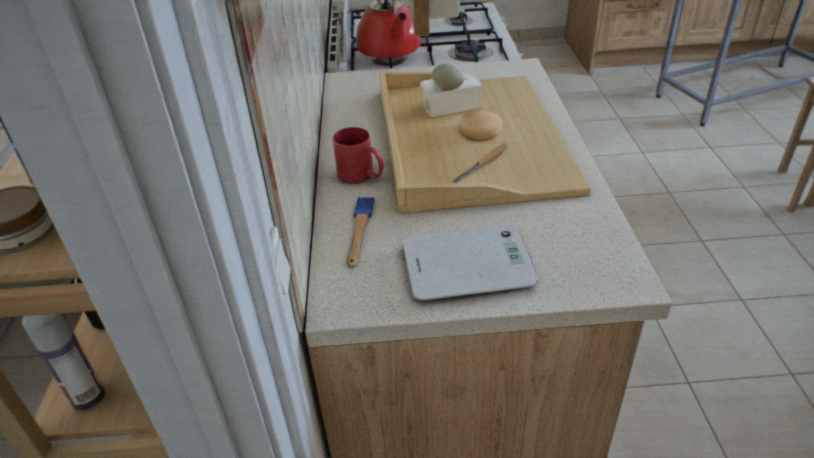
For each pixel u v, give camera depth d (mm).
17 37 491
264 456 861
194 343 703
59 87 518
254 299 749
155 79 519
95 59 506
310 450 1019
